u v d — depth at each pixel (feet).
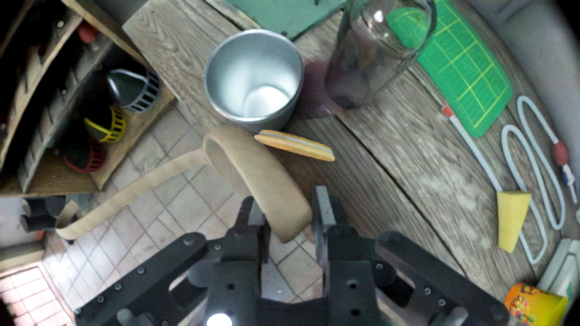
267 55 0.735
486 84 0.977
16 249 2.829
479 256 0.954
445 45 0.987
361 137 0.986
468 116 0.972
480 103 0.974
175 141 3.853
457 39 0.988
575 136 0.807
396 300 0.250
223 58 0.663
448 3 0.998
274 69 0.816
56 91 1.792
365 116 0.988
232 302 0.173
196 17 1.020
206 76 0.614
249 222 0.315
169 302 0.218
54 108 1.838
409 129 0.984
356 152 0.984
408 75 0.993
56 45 1.253
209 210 3.803
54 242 3.826
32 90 1.286
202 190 3.817
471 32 0.989
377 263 0.262
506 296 0.937
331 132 0.988
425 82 0.991
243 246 0.265
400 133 0.984
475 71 0.980
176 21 1.021
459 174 0.973
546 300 0.620
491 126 0.978
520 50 0.920
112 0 2.088
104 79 3.120
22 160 1.787
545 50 0.729
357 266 0.211
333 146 0.986
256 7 0.975
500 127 0.977
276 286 3.702
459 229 0.963
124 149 3.665
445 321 0.168
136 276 0.204
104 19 1.754
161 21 1.023
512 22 0.832
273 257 3.762
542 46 0.733
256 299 0.202
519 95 0.982
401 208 0.972
